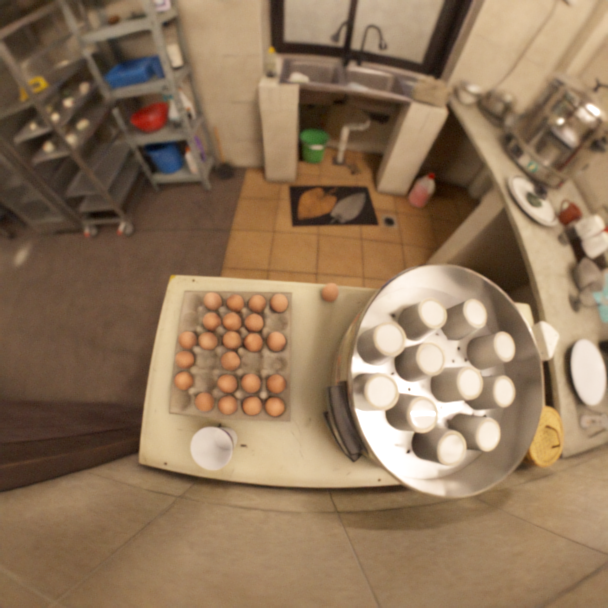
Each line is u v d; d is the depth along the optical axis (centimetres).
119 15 67.5
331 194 173.1
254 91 121.2
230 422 52.3
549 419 42.2
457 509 34.3
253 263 150.5
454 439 34.6
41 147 91.5
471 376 38.3
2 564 8.8
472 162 162.7
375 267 154.1
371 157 192.9
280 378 51.6
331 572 21.1
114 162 130.2
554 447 38.8
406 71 124.6
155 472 46.3
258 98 125.7
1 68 51.6
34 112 81.8
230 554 23.3
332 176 180.7
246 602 15.5
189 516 31.0
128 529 23.3
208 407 49.2
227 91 120.3
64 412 63.1
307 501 42.6
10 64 39.6
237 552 23.9
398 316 49.8
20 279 138.3
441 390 41.8
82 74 86.8
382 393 36.9
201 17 78.0
